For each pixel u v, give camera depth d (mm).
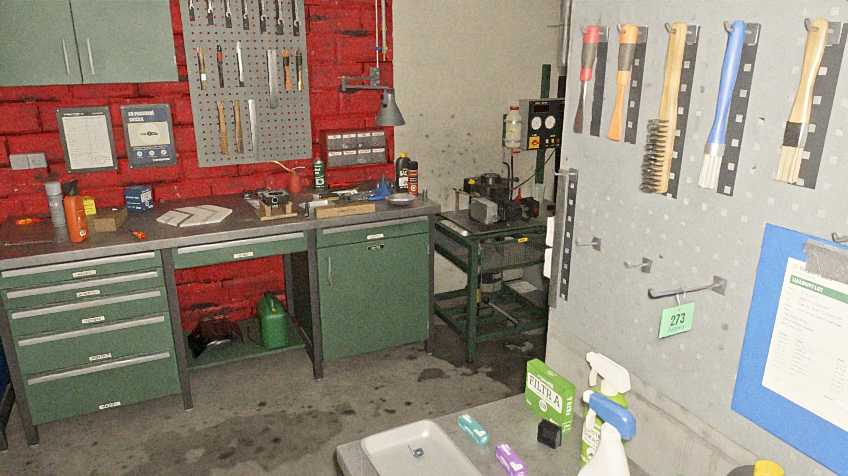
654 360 1150
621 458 992
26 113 2790
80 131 2893
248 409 2882
